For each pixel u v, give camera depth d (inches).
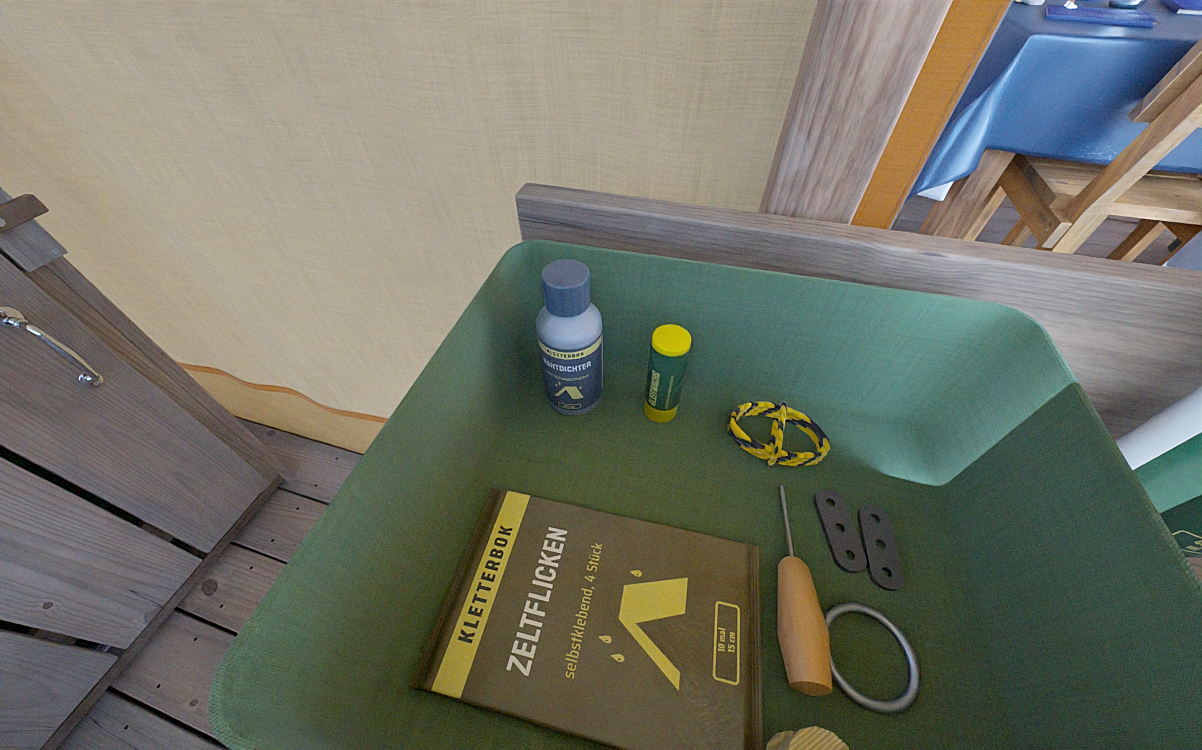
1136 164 36.66
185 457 32.42
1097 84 37.63
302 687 6.55
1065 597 7.34
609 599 9.23
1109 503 6.91
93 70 19.80
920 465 11.45
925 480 11.17
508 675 8.37
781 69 12.61
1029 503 8.38
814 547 10.10
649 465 11.57
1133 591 6.35
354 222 21.89
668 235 11.73
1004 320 9.49
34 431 24.48
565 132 15.78
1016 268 9.76
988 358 10.04
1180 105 33.95
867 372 11.58
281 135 19.30
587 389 11.87
